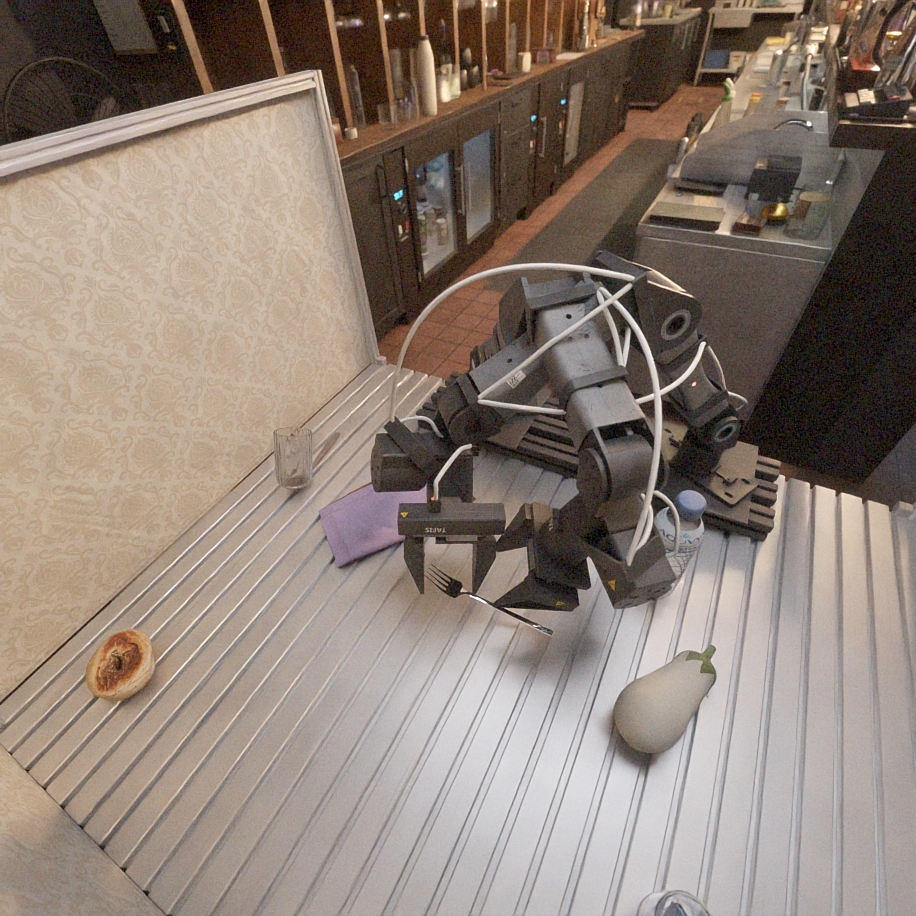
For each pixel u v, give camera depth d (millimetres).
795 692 592
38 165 501
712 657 629
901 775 525
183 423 757
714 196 1634
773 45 4377
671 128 5463
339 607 710
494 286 2908
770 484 776
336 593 740
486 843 506
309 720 602
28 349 545
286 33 1905
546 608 570
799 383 1570
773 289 1441
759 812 512
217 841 520
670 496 763
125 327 633
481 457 914
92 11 1458
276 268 822
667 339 525
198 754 581
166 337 688
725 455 819
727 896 465
